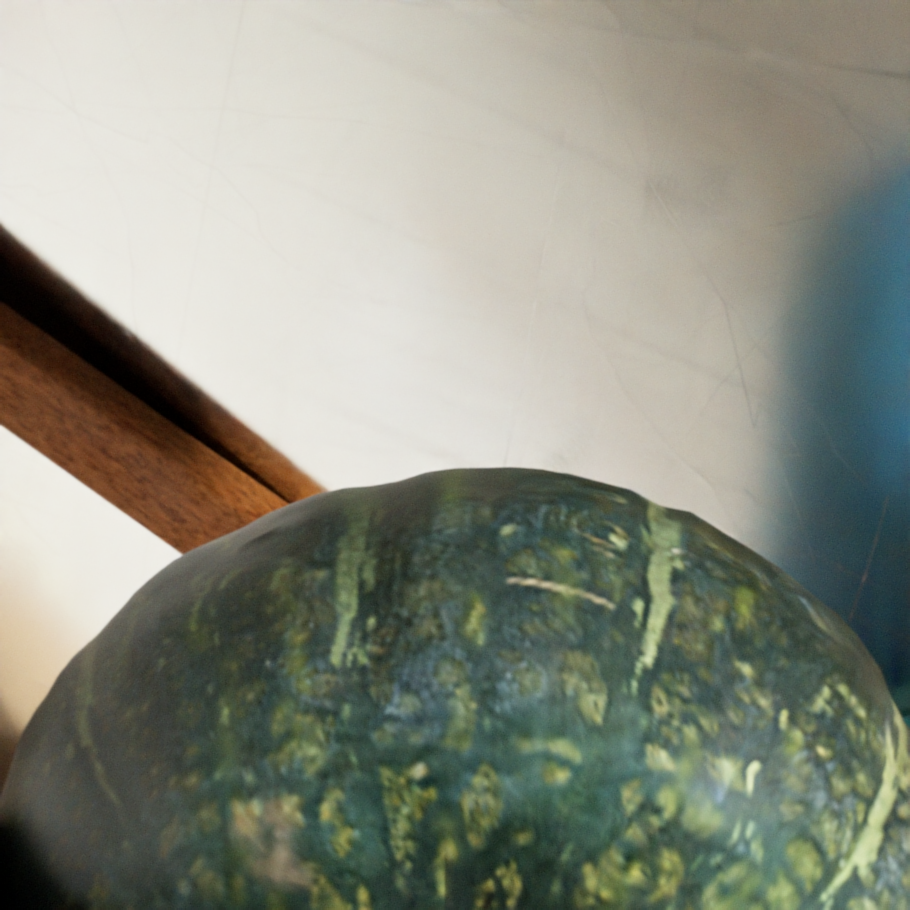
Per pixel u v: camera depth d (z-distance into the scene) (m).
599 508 0.158
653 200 0.380
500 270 0.392
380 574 0.151
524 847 0.142
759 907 0.144
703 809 0.143
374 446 0.414
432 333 0.400
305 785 0.143
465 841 0.142
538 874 0.142
